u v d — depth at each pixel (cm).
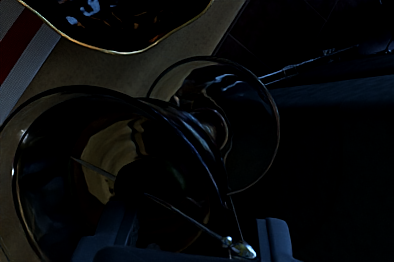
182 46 50.6
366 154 81.1
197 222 16.5
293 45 163.6
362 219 86.4
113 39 42.5
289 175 104.7
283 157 104.9
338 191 90.4
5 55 43.7
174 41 50.2
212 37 51.8
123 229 15.8
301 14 164.7
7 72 43.8
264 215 119.7
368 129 79.2
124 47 41.9
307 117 94.2
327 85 105.4
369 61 125.2
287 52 162.7
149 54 49.3
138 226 17.4
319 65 153.8
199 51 51.3
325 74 133.1
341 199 90.2
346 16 172.2
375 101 78.7
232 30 154.8
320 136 92.0
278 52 161.4
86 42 40.2
